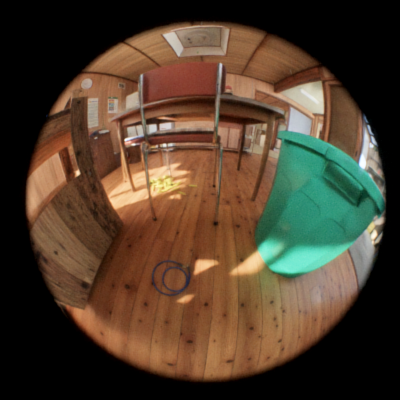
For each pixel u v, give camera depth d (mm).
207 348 99
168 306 246
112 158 1260
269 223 380
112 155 1240
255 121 624
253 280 341
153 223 578
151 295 269
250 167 1472
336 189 99
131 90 1097
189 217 636
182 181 998
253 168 1450
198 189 891
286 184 271
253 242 503
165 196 796
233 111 433
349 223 69
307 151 154
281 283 300
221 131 1932
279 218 308
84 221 220
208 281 350
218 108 271
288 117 1634
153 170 1243
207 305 266
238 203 762
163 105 417
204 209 698
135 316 167
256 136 5652
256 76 1012
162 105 417
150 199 526
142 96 208
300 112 1371
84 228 216
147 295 265
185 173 1153
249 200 798
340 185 80
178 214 651
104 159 1080
